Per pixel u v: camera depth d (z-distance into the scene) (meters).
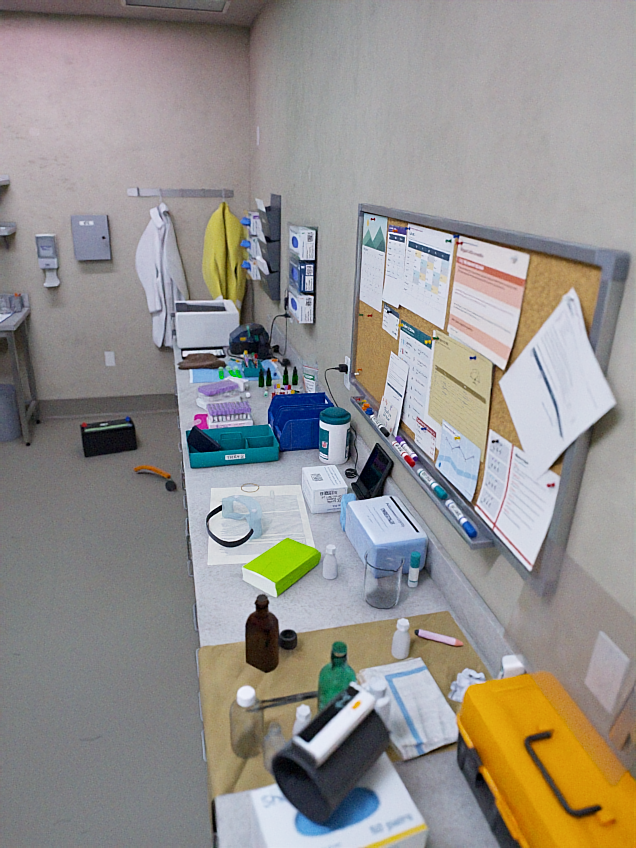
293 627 1.388
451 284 1.371
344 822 0.844
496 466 1.228
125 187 4.180
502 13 1.113
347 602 1.474
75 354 4.536
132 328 4.563
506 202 1.151
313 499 1.831
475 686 1.016
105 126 4.007
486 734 0.943
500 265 1.160
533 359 1.076
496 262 1.173
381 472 1.868
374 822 0.839
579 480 0.986
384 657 1.306
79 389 4.644
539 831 0.806
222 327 3.478
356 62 1.939
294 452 2.249
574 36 0.927
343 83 2.087
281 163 3.230
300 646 1.331
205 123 4.144
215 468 2.111
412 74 1.526
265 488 1.989
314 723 0.843
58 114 3.915
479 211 1.252
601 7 0.864
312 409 2.351
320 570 1.590
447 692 1.221
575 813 0.798
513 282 1.120
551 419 1.034
